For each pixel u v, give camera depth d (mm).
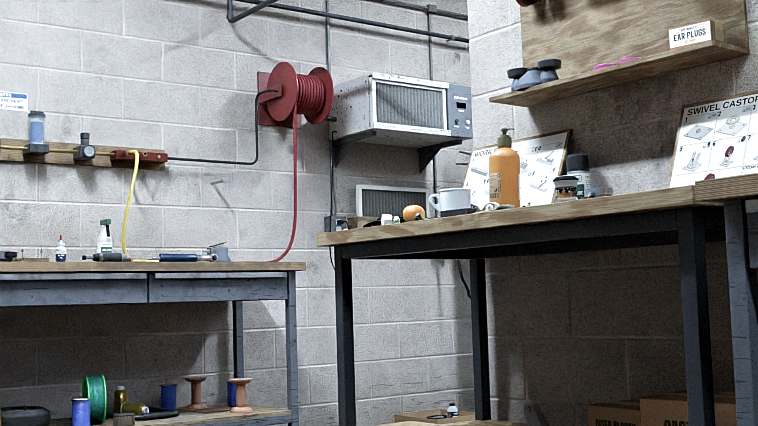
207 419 4057
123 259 3914
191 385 4473
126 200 4542
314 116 5026
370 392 5287
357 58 5457
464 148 5887
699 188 1777
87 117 4465
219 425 4088
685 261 1901
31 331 4214
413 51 5714
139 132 4614
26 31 4327
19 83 4286
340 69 5376
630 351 2756
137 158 4323
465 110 5334
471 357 5759
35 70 4336
